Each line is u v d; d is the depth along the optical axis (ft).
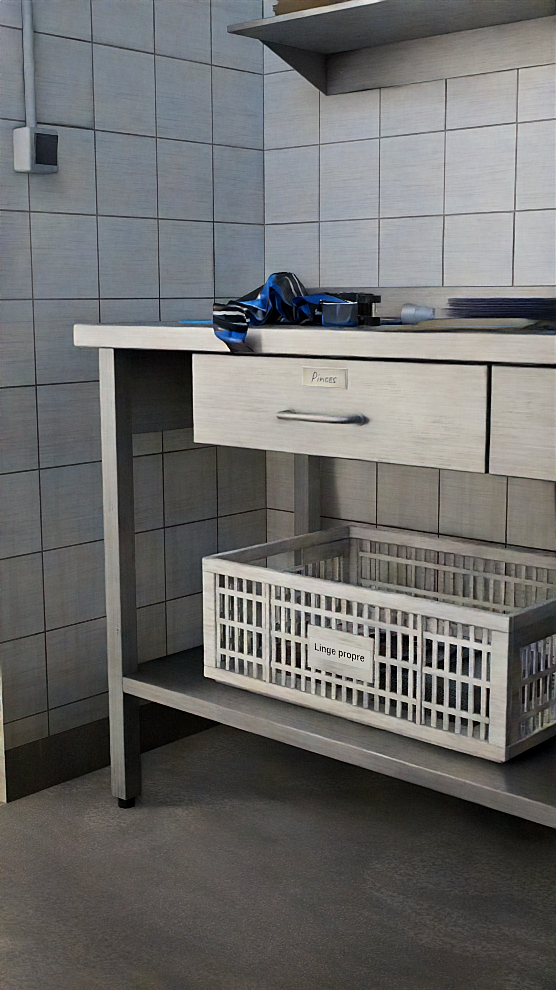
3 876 6.411
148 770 7.830
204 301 8.105
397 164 7.657
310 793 7.458
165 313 7.860
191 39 7.776
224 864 6.535
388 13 6.755
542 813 5.292
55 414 7.294
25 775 7.416
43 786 7.528
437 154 7.454
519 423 5.134
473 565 7.180
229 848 6.723
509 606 7.048
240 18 8.074
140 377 6.967
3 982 5.423
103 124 7.330
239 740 8.349
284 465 8.606
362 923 5.917
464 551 7.196
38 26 6.916
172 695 6.807
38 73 6.950
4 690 7.232
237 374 6.179
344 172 7.938
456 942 5.740
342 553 7.722
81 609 7.603
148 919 5.964
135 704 7.173
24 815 7.162
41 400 7.208
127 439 6.910
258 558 7.145
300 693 6.464
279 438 6.044
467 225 7.377
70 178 7.193
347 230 7.981
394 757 5.819
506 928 5.864
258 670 7.020
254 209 8.363
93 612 7.678
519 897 6.164
